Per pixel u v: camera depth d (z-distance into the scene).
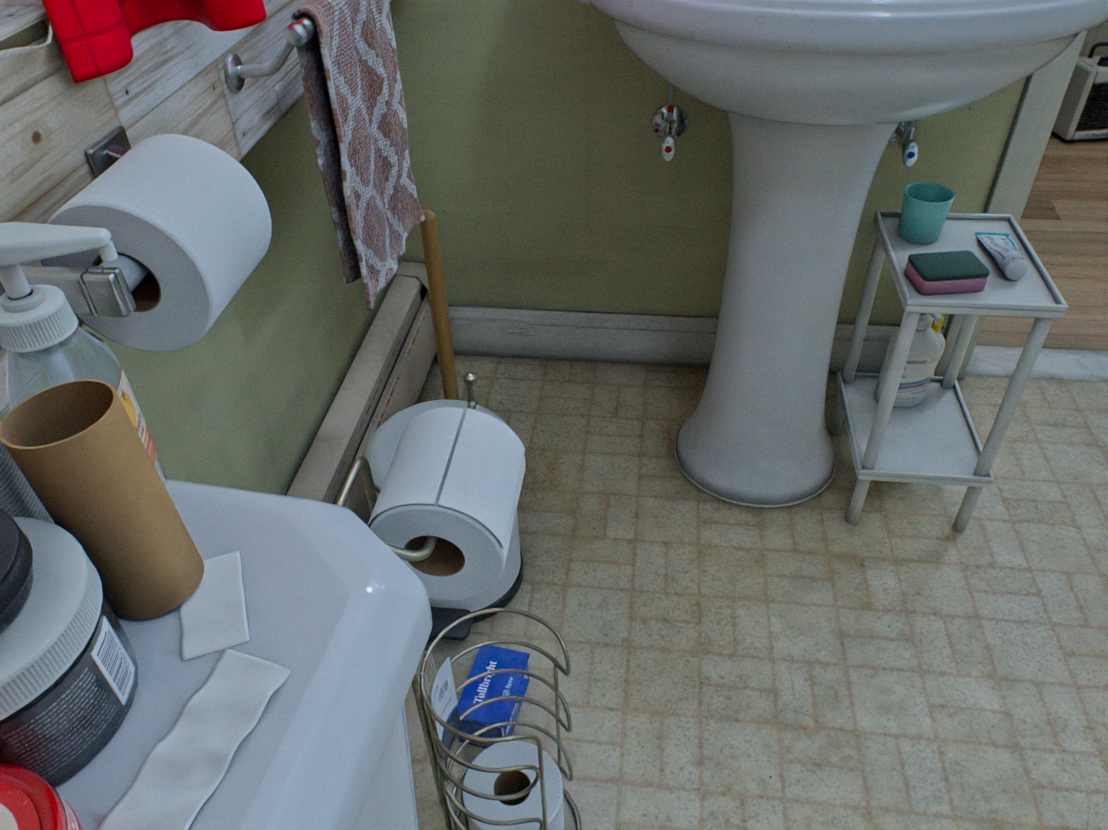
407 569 0.423
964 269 1.132
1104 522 1.394
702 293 1.646
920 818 1.039
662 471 1.513
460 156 1.527
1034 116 1.348
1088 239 2.094
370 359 1.440
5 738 0.297
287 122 1.147
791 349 1.283
